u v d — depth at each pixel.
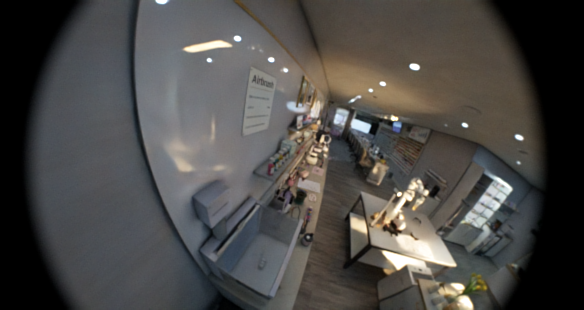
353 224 2.012
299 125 1.155
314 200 1.408
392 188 4.040
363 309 0.991
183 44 0.186
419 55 0.561
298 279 0.677
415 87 1.081
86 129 0.095
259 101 0.559
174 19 0.141
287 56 0.624
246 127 0.543
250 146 0.636
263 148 0.789
